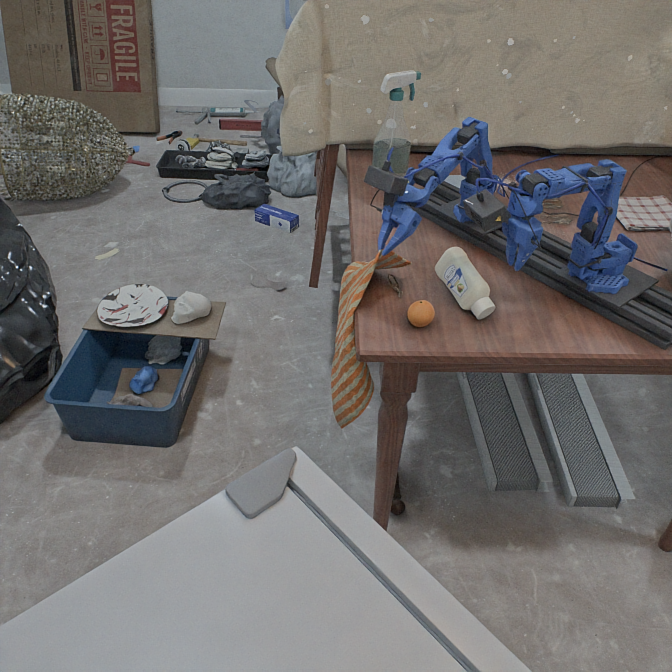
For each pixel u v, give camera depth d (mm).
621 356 1193
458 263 1260
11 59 3606
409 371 1287
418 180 1243
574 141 1826
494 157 1858
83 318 2448
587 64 1689
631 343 1218
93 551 1691
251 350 2332
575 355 1191
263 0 3817
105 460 1925
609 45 1659
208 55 4009
